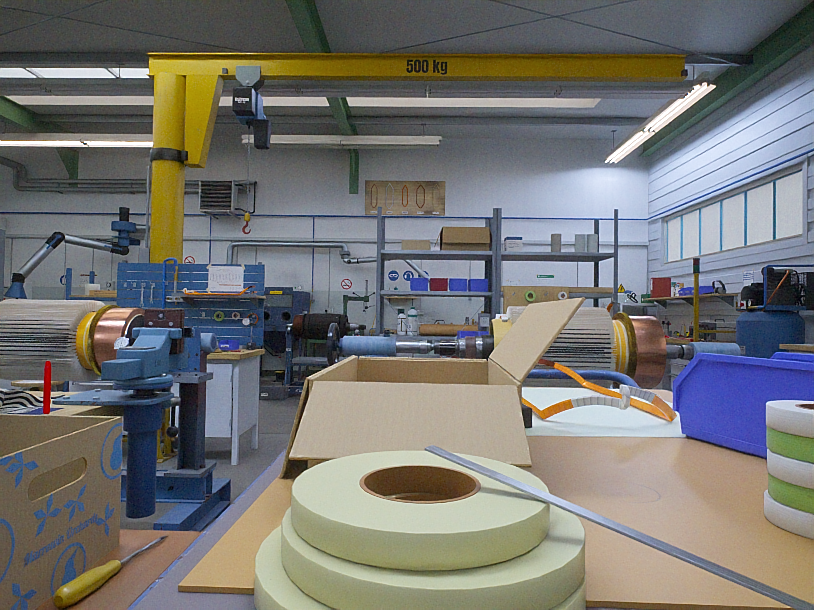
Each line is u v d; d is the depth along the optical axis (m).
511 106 7.903
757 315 5.224
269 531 0.422
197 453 2.506
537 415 0.920
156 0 5.332
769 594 0.269
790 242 5.665
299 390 7.018
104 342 2.405
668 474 0.594
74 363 2.429
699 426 0.758
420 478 0.400
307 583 0.289
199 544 0.406
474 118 8.286
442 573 0.276
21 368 2.432
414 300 9.283
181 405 2.512
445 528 0.284
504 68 4.719
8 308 2.460
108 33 5.983
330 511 0.306
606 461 0.644
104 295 5.144
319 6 5.392
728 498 0.517
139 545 0.834
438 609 0.259
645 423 0.876
